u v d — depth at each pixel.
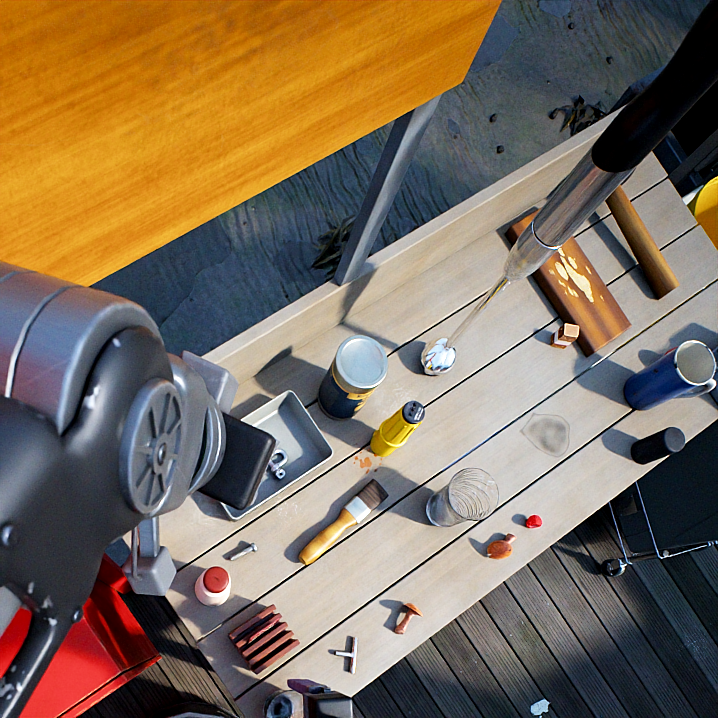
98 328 0.081
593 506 0.696
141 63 0.221
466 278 0.696
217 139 0.280
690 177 1.866
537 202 0.720
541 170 0.625
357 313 0.670
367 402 0.663
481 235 0.697
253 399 0.642
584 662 1.614
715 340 0.744
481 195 0.605
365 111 0.331
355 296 0.617
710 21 0.298
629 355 0.723
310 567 0.637
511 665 1.581
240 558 0.625
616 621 1.641
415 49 0.310
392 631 0.644
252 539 0.629
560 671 1.602
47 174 0.239
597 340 0.698
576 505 0.693
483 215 0.638
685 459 1.296
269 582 0.627
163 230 0.315
